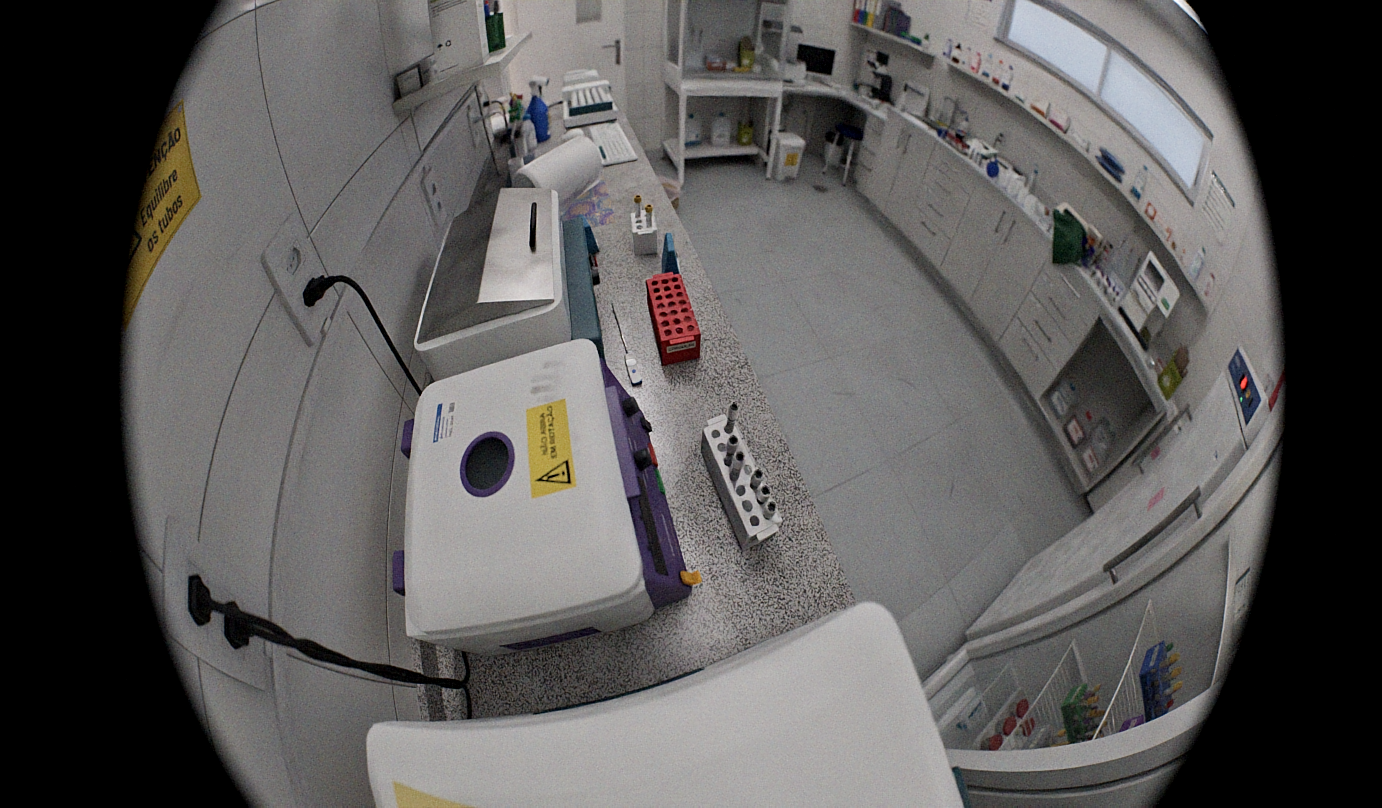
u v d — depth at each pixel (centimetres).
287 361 21.4
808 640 18.9
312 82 19.1
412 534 26.4
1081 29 86.2
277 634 8.7
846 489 152.7
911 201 251.0
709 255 242.1
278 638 8.5
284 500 17.5
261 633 7.2
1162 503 36.4
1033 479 154.4
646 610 38.4
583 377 38.1
